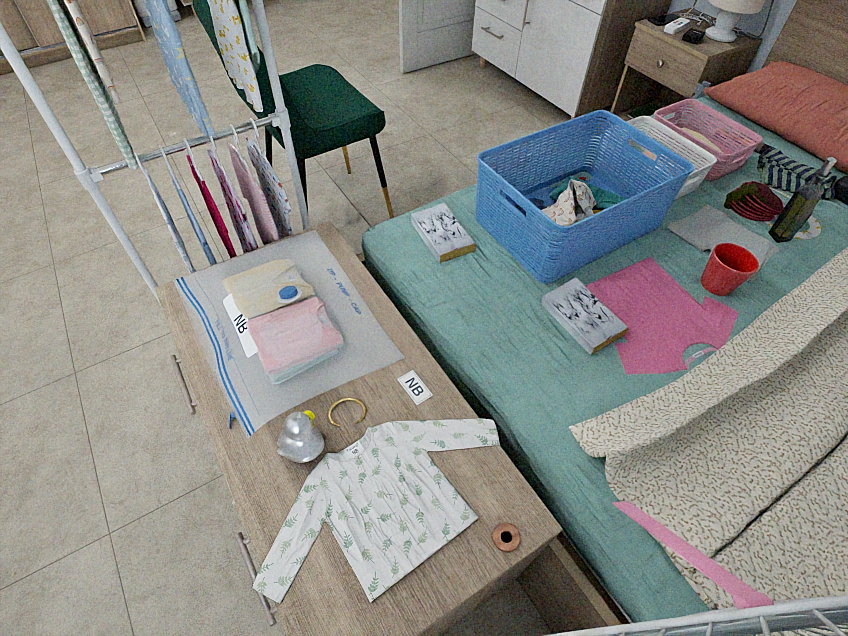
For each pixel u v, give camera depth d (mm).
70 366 1611
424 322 1153
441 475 848
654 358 1064
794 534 828
